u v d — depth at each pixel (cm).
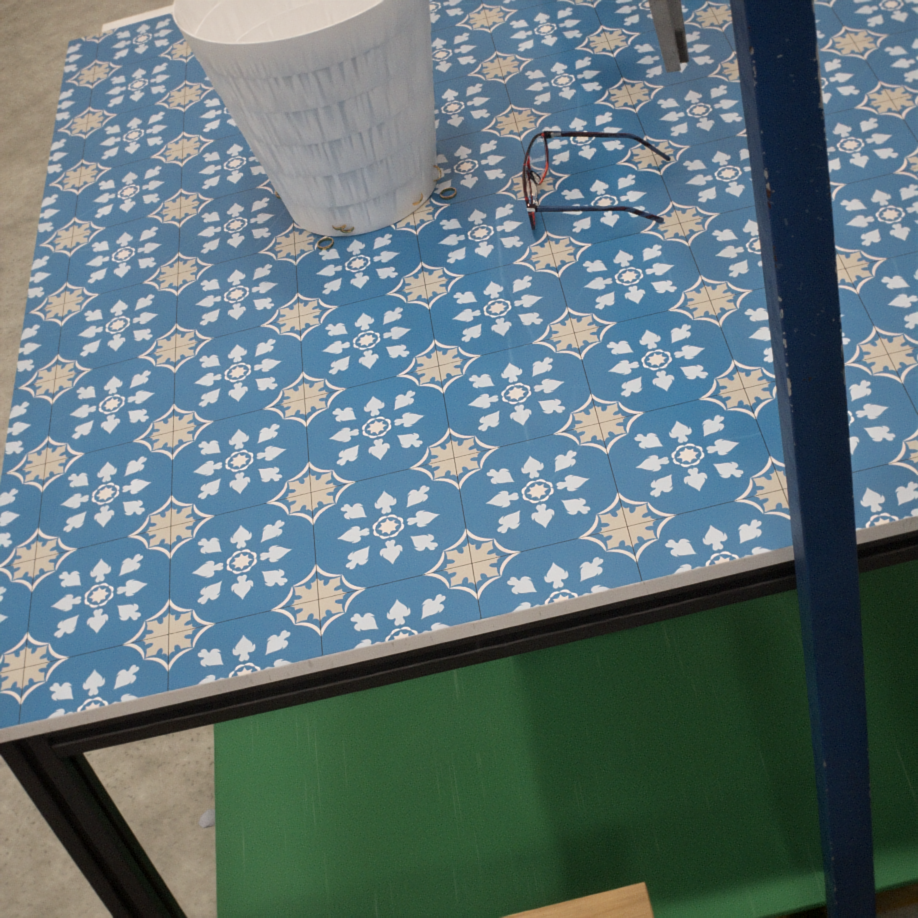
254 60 162.1
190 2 174.8
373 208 179.3
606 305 163.7
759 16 88.6
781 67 90.9
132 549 152.7
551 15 209.3
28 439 168.3
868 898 151.3
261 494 154.4
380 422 158.2
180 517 154.5
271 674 138.9
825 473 112.8
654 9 154.5
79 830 154.0
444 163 188.9
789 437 111.7
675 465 145.4
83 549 154.2
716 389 151.4
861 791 139.2
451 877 198.4
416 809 206.9
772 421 146.8
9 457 166.9
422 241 178.5
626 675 215.2
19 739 144.1
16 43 453.0
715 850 193.2
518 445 151.7
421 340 166.0
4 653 146.3
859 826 142.8
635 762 204.9
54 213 200.3
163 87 218.0
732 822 195.5
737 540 137.5
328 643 139.0
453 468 151.3
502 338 163.4
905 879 184.7
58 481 162.3
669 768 203.2
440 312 168.6
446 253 175.9
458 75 203.0
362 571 144.2
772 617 216.9
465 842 201.7
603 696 213.6
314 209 179.9
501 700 216.7
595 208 170.2
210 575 148.0
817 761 139.2
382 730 217.3
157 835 242.1
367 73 165.5
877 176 169.9
